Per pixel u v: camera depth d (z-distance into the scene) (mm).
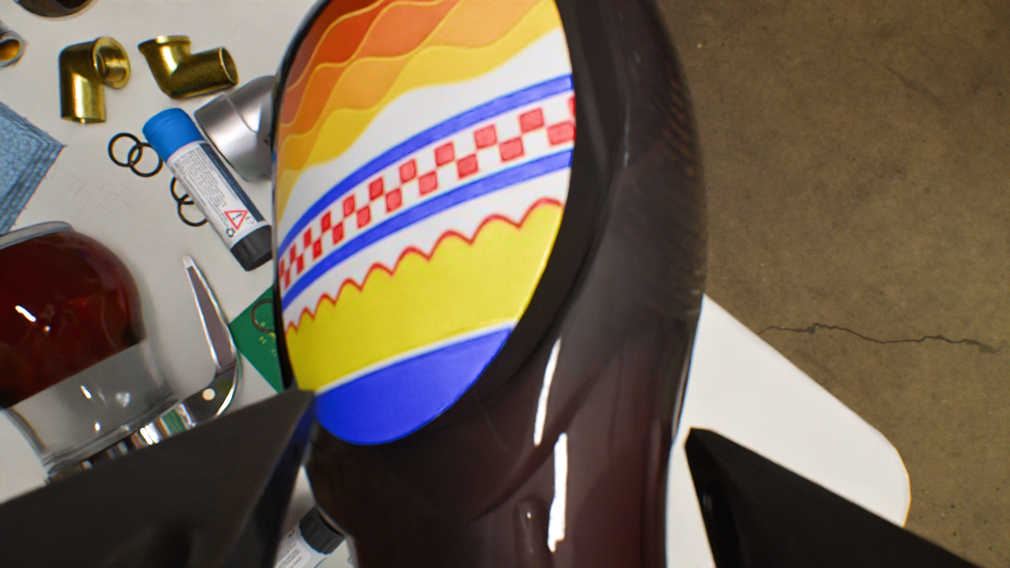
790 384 372
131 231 378
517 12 118
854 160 1254
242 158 333
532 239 103
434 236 112
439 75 122
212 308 366
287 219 151
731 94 1253
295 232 145
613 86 107
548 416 95
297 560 359
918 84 1243
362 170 128
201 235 377
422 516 102
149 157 375
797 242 1265
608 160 103
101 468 81
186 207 376
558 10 115
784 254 1267
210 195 349
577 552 96
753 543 93
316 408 125
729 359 372
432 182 116
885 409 1279
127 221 377
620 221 100
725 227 1268
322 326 128
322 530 358
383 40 133
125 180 376
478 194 110
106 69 370
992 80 1239
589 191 102
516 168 108
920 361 1272
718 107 1255
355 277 123
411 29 129
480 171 111
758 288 1272
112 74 369
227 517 75
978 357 1268
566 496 97
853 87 1246
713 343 372
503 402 97
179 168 350
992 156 1247
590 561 96
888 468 373
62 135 376
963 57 1238
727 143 1259
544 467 97
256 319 376
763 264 1270
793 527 89
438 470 100
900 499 374
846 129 1251
